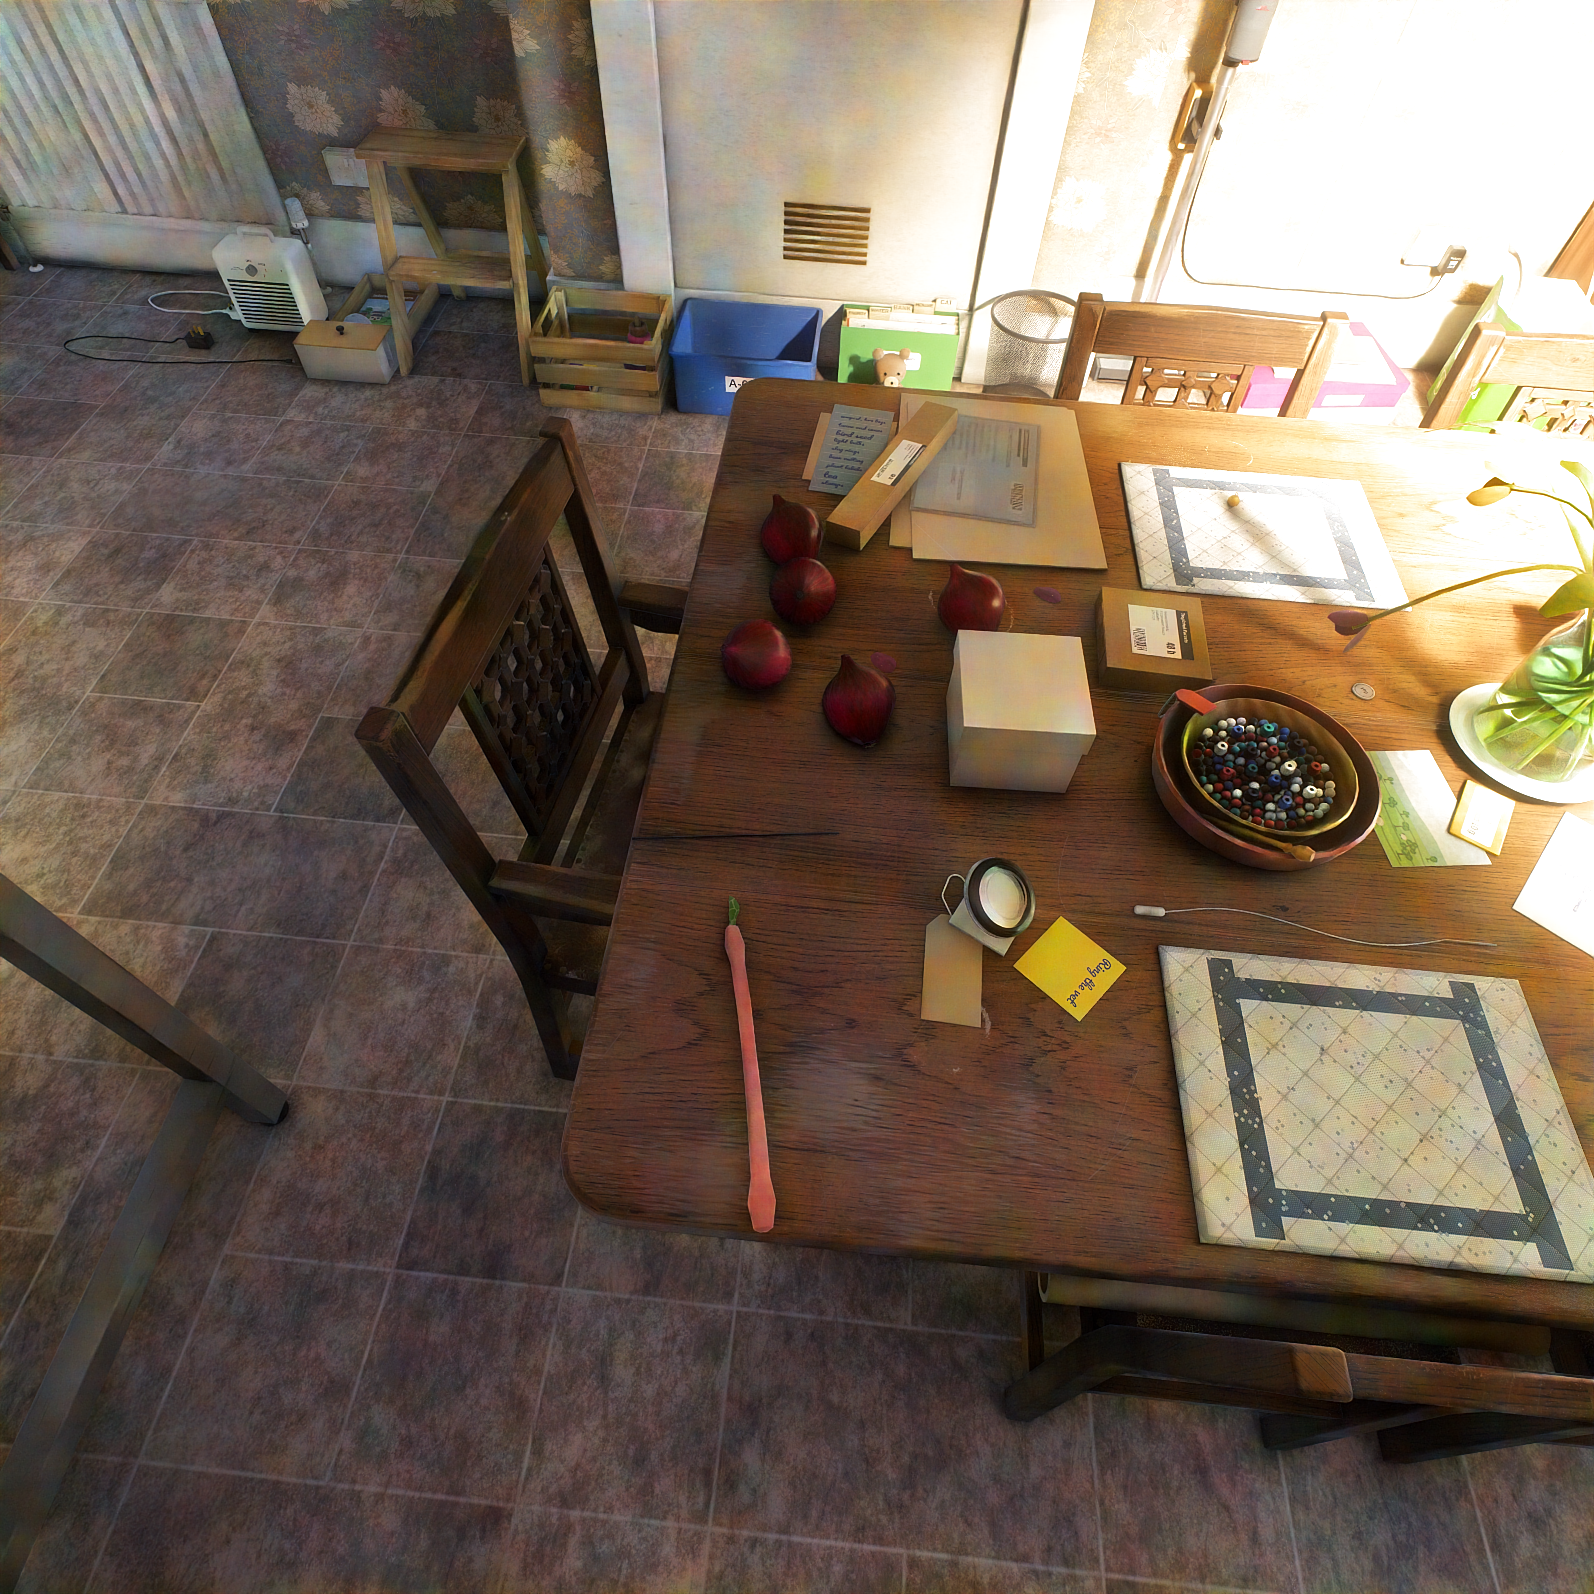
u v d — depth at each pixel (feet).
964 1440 4.225
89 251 9.856
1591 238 8.235
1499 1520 4.112
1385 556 4.042
